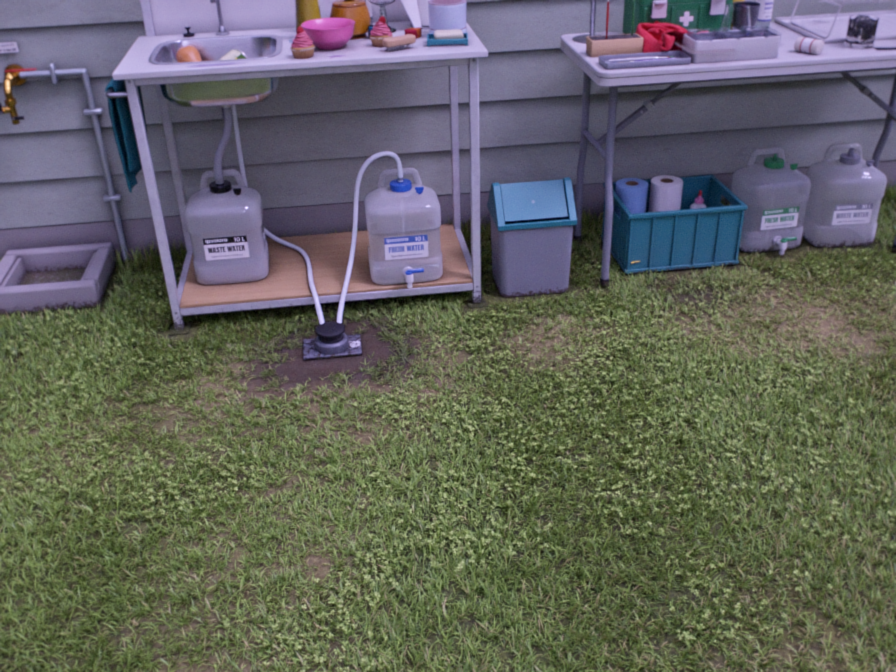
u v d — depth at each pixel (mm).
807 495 2111
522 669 1712
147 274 3209
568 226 2876
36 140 3067
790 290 2966
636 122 3306
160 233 2688
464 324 2813
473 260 2865
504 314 2890
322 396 2506
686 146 3382
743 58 2663
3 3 2845
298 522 2084
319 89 3102
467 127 3235
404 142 3229
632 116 2928
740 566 1892
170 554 1986
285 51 2592
